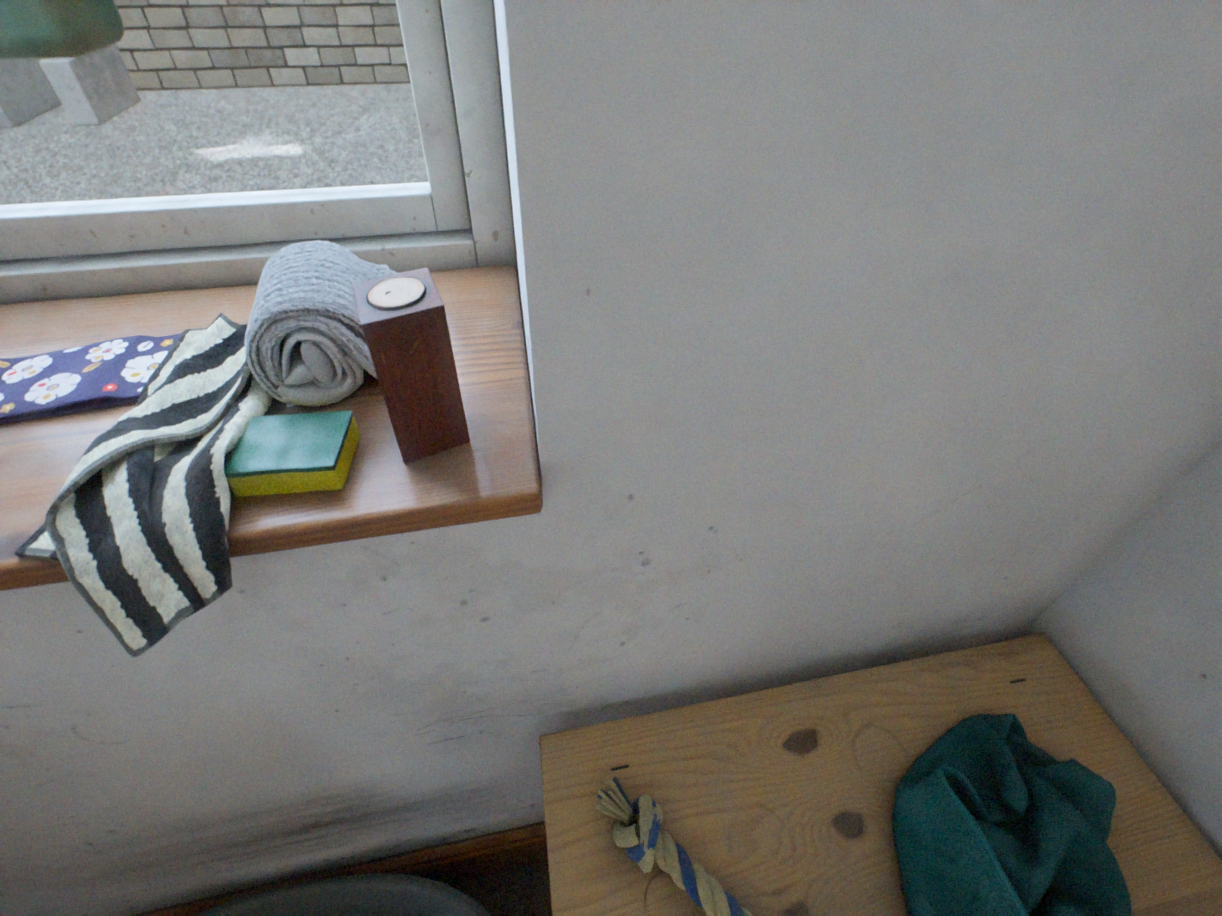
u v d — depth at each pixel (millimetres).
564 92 260
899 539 592
